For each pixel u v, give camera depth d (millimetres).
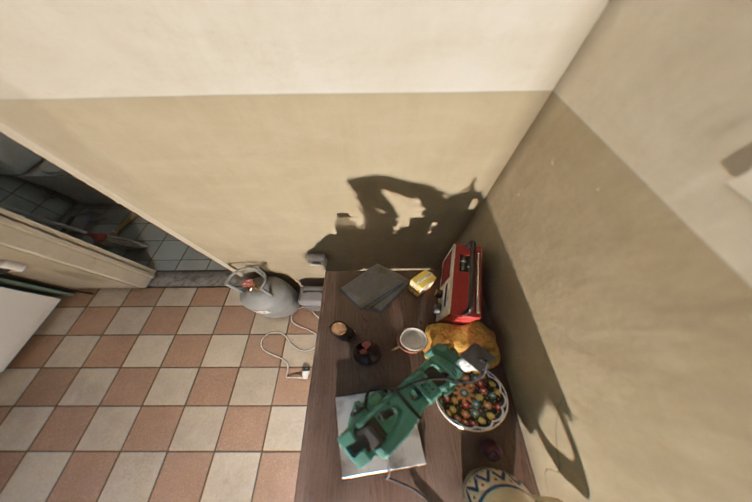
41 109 444
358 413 388
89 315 1419
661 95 258
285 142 513
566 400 395
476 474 441
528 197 488
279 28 337
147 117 459
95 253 1239
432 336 626
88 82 401
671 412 252
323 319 672
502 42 353
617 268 308
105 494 977
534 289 474
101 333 1357
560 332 406
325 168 583
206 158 552
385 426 387
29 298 1305
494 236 636
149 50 360
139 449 1058
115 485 992
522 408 519
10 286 1291
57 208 1866
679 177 243
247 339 1327
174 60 372
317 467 492
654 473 268
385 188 652
